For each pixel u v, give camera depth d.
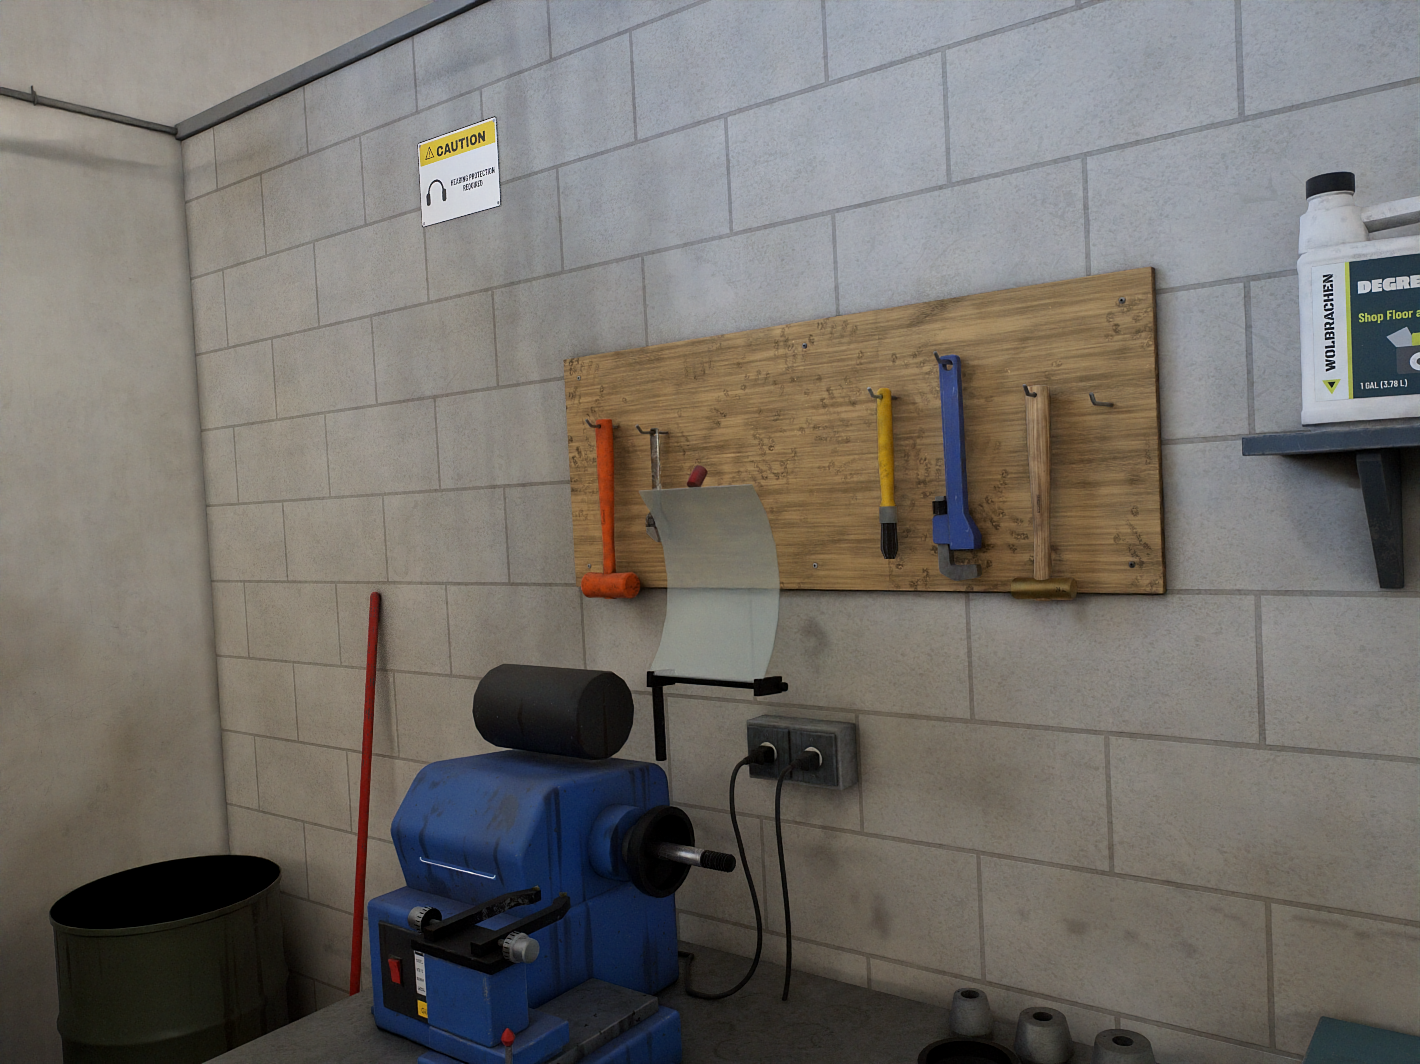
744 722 1.958
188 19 2.988
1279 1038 1.463
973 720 1.696
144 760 2.859
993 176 1.625
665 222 1.996
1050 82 1.567
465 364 2.339
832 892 1.869
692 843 1.663
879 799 1.803
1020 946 1.673
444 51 2.319
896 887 1.794
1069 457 1.564
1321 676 1.407
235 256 2.838
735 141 1.894
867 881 1.826
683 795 2.052
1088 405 1.544
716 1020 1.660
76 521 2.738
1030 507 1.602
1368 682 1.377
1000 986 1.696
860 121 1.750
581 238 2.120
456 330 2.350
